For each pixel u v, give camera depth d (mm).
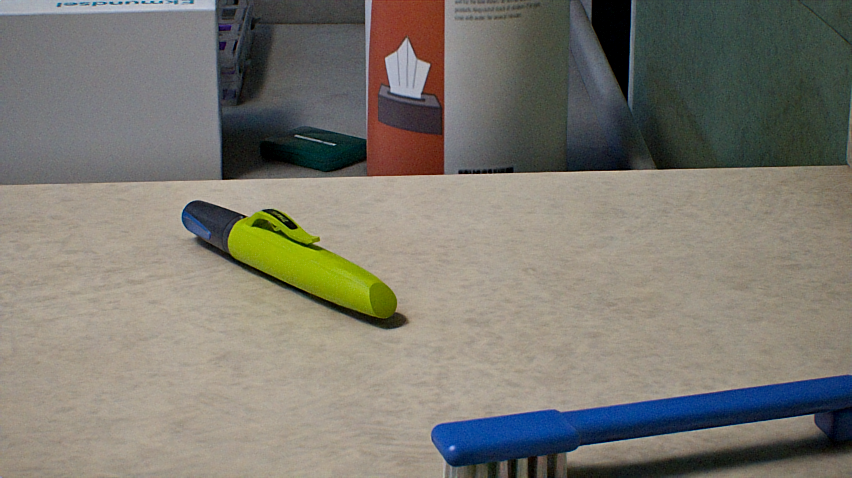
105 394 685
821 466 631
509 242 835
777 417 633
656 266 807
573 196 894
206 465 632
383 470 628
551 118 1018
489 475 617
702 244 832
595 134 1181
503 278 794
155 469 629
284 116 1219
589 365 709
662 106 1440
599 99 1202
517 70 992
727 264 809
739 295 776
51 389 689
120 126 1075
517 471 611
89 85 1065
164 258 816
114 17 1054
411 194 897
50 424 661
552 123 1020
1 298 773
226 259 815
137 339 732
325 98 1259
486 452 601
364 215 869
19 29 1051
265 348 724
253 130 1189
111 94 1068
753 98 1161
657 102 1458
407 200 889
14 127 1069
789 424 661
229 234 803
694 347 725
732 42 1211
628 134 1098
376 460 635
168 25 1059
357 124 1202
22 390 688
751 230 850
